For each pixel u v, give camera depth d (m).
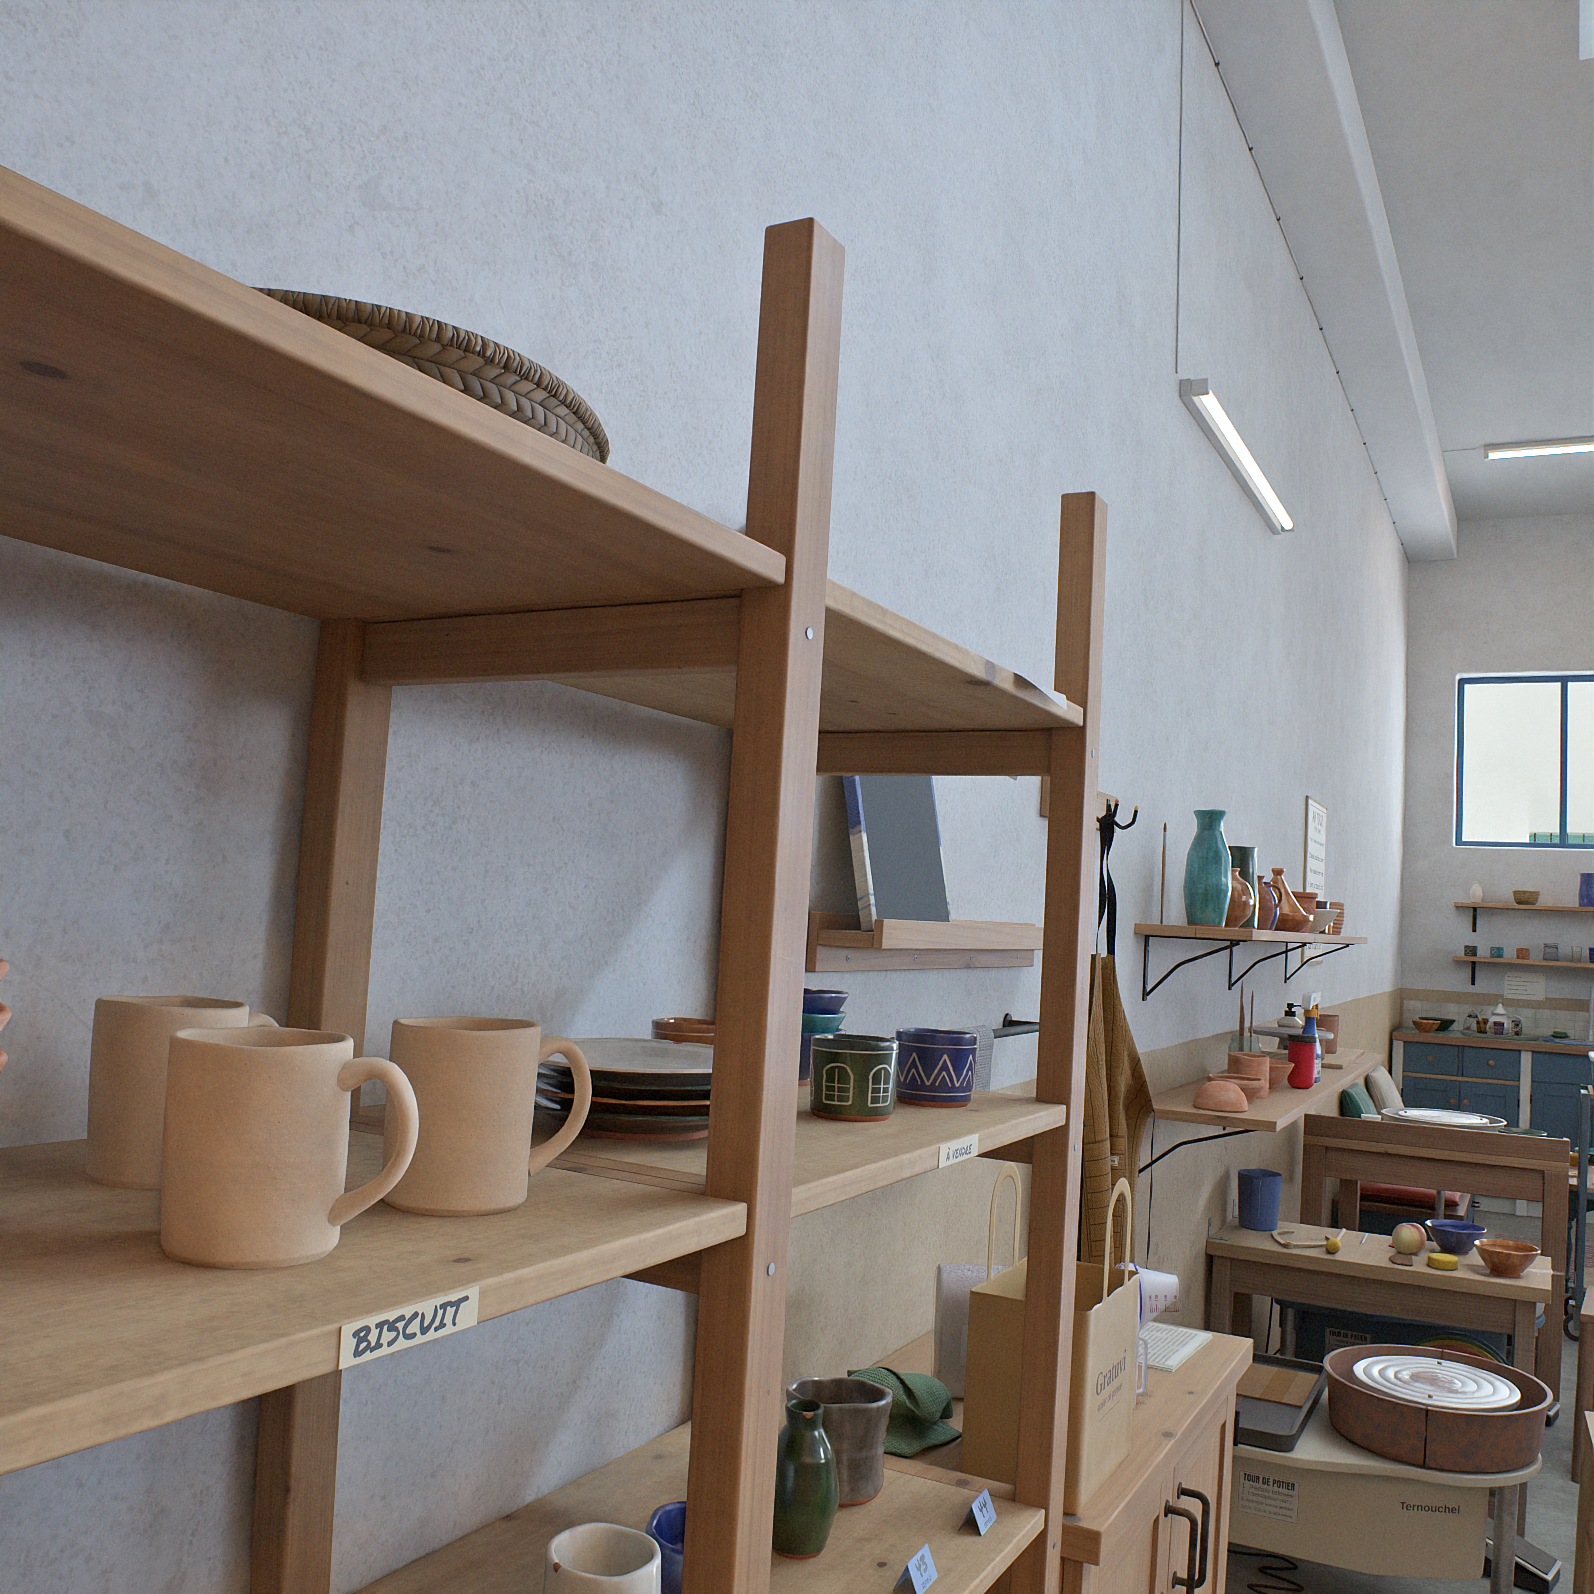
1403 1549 2.594
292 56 0.940
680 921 1.382
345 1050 0.594
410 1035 0.690
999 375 2.144
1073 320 2.468
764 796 0.778
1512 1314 3.164
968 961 2.014
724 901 0.784
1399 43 3.721
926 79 1.893
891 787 1.718
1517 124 4.051
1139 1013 2.894
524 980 1.174
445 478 0.612
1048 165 2.347
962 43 2.007
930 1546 1.126
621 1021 1.296
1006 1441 1.379
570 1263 0.619
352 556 0.768
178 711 0.874
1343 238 4.386
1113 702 2.699
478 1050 0.684
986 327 2.094
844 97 1.676
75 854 0.812
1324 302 4.851
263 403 0.525
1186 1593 1.582
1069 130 2.449
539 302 1.180
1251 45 3.437
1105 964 2.472
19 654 0.779
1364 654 6.232
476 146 1.107
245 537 0.736
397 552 0.753
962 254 2.010
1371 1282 3.320
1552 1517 3.237
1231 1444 1.941
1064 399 2.424
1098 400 2.602
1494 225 4.655
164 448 0.587
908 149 1.842
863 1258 1.753
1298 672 4.624
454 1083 0.681
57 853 0.801
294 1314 0.505
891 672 1.043
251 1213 0.560
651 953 1.338
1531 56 3.721
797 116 1.573
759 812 0.779
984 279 2.086
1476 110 4.000
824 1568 1.077
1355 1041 6.113
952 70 1.974
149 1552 0.851
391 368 0.518
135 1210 0.642
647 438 1.323
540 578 0.798
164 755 0.865
